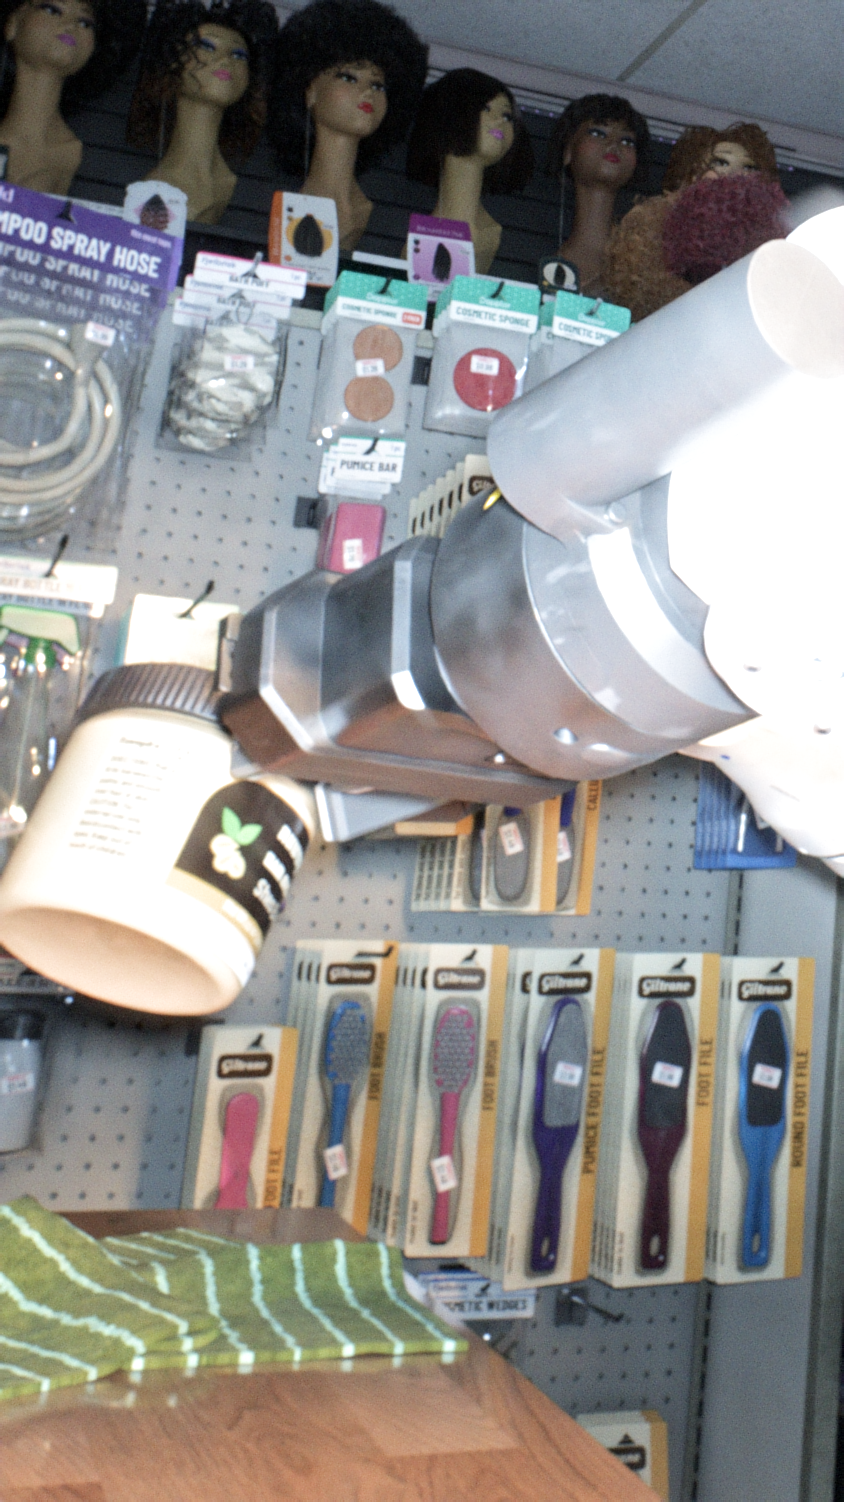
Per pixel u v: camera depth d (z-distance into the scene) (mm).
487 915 2009
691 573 433
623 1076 1773
